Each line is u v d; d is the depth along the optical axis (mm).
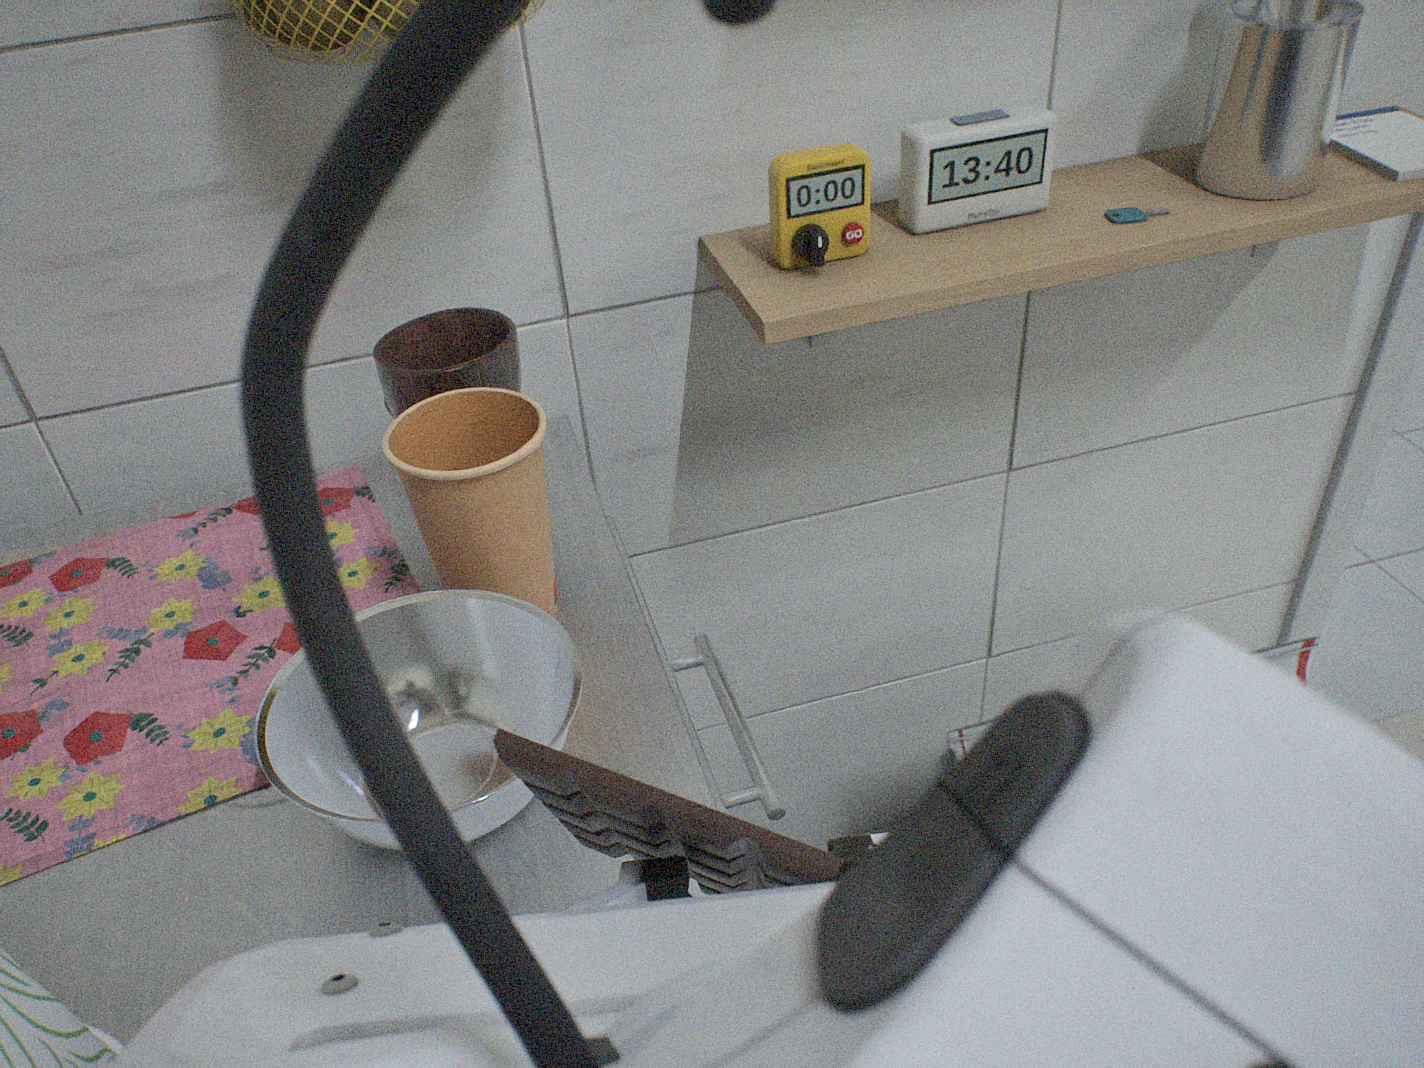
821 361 1008
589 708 649
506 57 800
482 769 616
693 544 1093
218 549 792
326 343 887
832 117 882
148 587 765
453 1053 146
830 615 1191
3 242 788
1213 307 1080
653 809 226
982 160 847
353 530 803
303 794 566
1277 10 864
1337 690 1727
